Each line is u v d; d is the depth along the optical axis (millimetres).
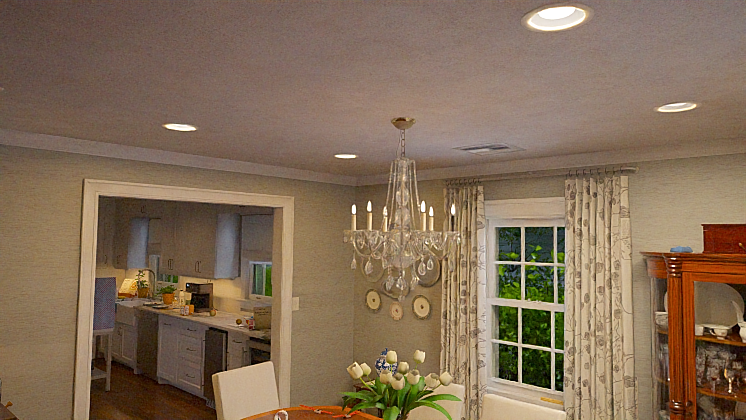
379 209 4950
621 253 3307
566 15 1443
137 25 1514
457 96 2213
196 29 1537
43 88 2175
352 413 3255
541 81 1991
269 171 4411
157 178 3732
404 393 2453
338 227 5003
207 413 5511
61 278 3268
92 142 3365
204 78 2009
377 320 4895
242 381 3456
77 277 3334
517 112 2474
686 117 2528
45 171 3221
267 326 5438
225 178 4130
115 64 1859
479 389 3949
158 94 2243
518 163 3934
